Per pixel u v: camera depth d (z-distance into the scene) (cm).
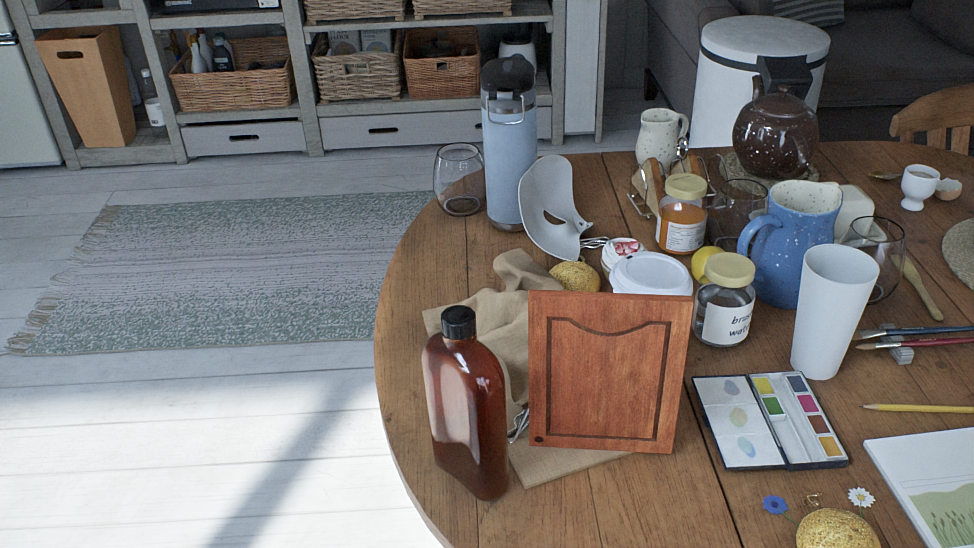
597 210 126.0
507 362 93.3
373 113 302.9
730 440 83.3
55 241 264.5
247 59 327.2
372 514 168.4
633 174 135.8
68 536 164.9
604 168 137.9
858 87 254.2
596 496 79.2
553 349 76.2
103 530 166.1
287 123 303.4
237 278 242.1
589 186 132.6
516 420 87.7
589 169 137.7
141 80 347.8
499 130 110.7
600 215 124.7
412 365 96.6
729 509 77.9
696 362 95.4
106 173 305.9
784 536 74.5
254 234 263.3
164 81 290.0
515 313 93.8
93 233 265.8
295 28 281.9
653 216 124.0
